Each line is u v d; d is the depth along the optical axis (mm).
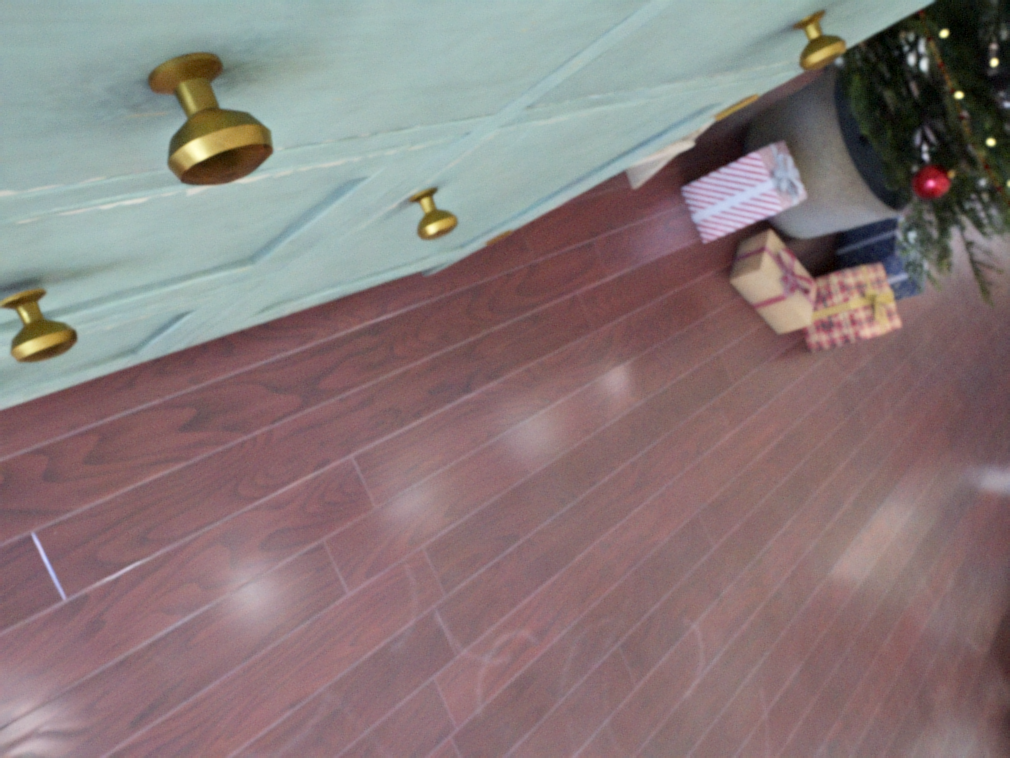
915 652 1962
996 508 2496
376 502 1094
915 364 2347
